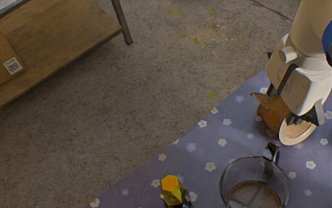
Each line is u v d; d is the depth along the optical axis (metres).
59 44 1.923
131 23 2.126
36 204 1.606
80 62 2.025
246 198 0.689
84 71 1.984
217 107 0.810
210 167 0.735
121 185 0.746
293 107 0.606
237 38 1.931
